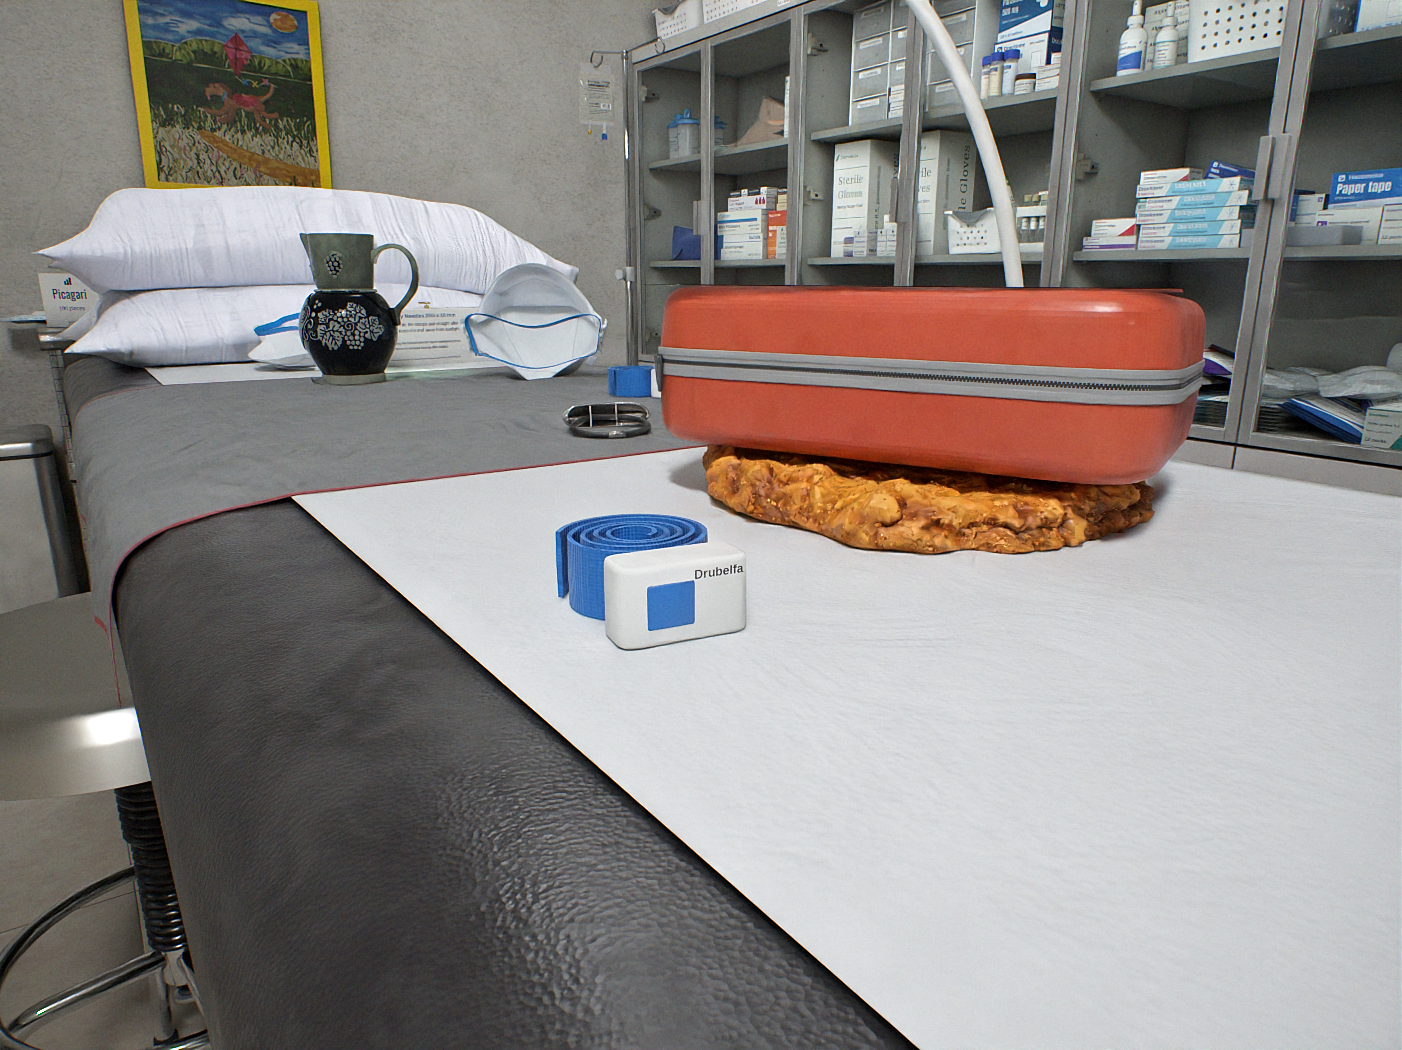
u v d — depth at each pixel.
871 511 0.396
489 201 2.971
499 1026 0.157
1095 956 0.163
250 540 0.433
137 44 2.359
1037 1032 0.147
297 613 0.341
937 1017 0.150
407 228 1.407
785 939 0.171
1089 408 0.380
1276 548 0.409
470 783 0.225
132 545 0.470
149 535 0.471
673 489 0.521
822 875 0.185
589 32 3.036
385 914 0.187
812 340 0.436
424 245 1.404
